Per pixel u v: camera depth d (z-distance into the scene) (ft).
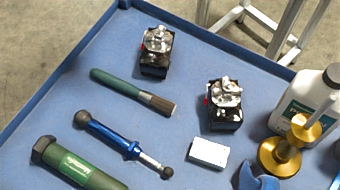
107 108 2.651
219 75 2.806
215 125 2.466
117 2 3.022
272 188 2.200
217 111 2.453
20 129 2.557
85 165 2.313
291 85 2.189
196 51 2.902
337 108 2.072
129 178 2.420
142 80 2.767
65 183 2.393
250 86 2.769
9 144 2.505
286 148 2.292
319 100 2.082
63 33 6.394
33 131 2.553
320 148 2.555
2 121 5.601
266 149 2.490
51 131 2.557
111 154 2.492
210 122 2.479
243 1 6.141
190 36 2.969
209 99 2.544
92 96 2.692
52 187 2.379
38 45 6.263
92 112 2.633
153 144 2.534
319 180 2.450
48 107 2.641
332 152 2.544
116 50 2.885
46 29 6.424
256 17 6.128
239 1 6.184
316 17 5.237
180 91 2.732
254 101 2.711
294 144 2.161
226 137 2.573
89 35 2.863
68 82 2.741
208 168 2.466
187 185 2.409
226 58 2.880
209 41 2.947
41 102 2.658
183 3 6.785
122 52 2.878
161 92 2.724
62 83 2.735
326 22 6.673
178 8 6.727
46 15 6.566
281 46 4.405
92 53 2.866
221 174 2.450
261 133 2.595
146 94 2.620
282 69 2.757
